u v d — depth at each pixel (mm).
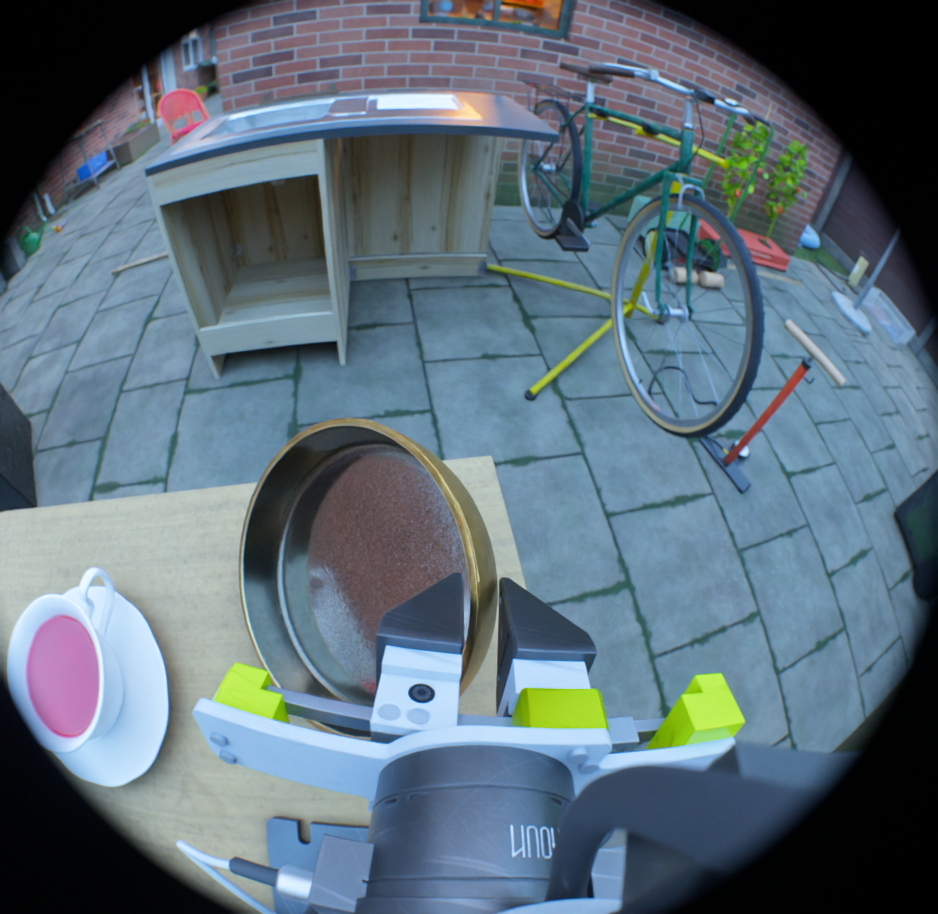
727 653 1051
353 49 1404
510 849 62
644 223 1100
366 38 1363
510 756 86
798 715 917
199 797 186
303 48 1331
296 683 221
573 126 1307
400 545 215
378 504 225
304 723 229
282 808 194
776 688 978
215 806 185
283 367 1512
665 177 873
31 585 238
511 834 66
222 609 262
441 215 1628
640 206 2174
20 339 1585
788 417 1618
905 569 1208
